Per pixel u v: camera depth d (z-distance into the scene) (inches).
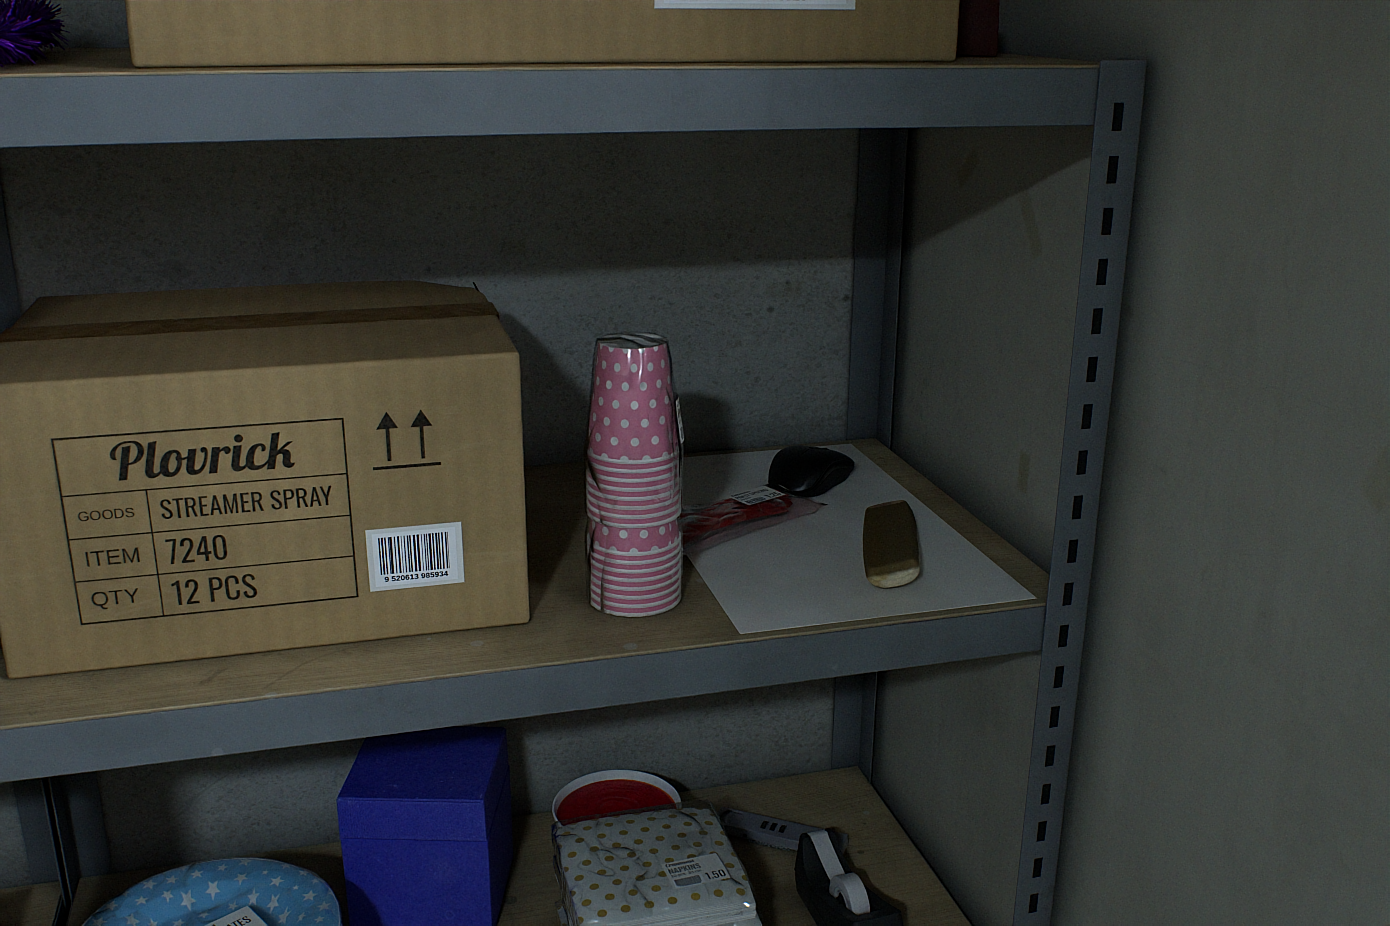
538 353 54.05
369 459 38.18
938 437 54.13
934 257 53.12
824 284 56.43
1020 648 43.20
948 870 56.55
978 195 49.09
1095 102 37.78
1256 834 36.36
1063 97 37.47
